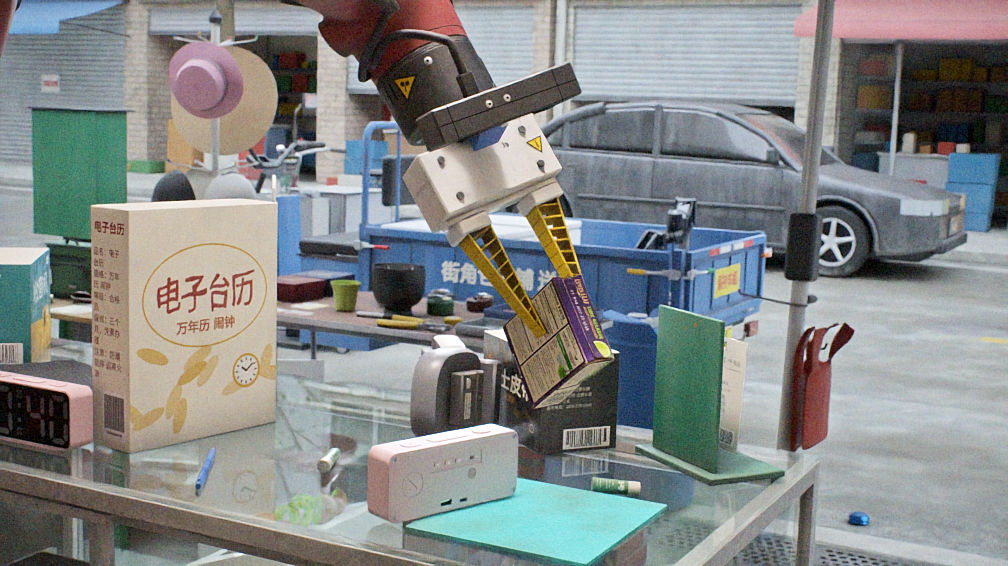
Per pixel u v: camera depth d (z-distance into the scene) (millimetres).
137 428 1420
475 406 1501
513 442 1285
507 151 994
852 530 4290
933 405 6213
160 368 1436
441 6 995
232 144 4627
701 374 1399
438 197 960
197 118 4653
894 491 4755
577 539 1175
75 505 1330
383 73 996
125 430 1417
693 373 1413
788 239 3217
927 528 4337
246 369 1534
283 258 6212
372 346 5545
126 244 1389
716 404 1377
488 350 1595
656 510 1268
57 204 4686
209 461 1374
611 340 4380
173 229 1430
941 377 6898
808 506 1497
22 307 1830
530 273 4922
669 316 1451
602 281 4793
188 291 1455
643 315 4555
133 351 1405
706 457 1396
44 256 1963
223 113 4487
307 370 3606
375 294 3893
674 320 1442
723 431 1440
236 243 1502
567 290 962
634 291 4730
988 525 4391
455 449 1235
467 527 1198
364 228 5244
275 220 1545
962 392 6534
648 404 4328
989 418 5979
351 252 5514
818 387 3176
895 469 5055
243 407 1536
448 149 976
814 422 3186
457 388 1466
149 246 1407
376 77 1000
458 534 1178
